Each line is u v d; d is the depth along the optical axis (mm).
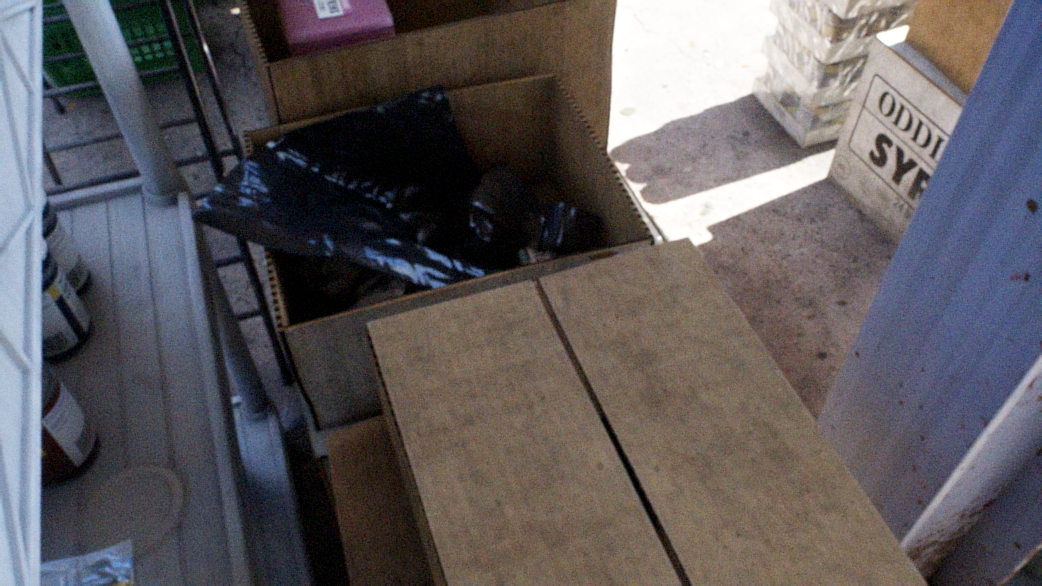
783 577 449
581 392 526
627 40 2133
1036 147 537
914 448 735
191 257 916
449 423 511
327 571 1254
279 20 1040
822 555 457
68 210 981
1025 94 534
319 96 773
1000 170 568
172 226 963
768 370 534
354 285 760
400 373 534
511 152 866
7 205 372
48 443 714
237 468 810
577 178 817
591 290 579
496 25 788
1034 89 527
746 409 516
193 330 867
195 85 1159
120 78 864
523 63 830
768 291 1598
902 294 697
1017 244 571
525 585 447
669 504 476
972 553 1111
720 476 487
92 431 768
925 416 710
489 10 1216
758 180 1796
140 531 724
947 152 609
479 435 506
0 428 293
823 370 1480
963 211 609
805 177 1801
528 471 491
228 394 865
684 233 1697
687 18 2195
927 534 1051
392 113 772
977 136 579
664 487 483
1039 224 550
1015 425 869
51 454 723
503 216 807
